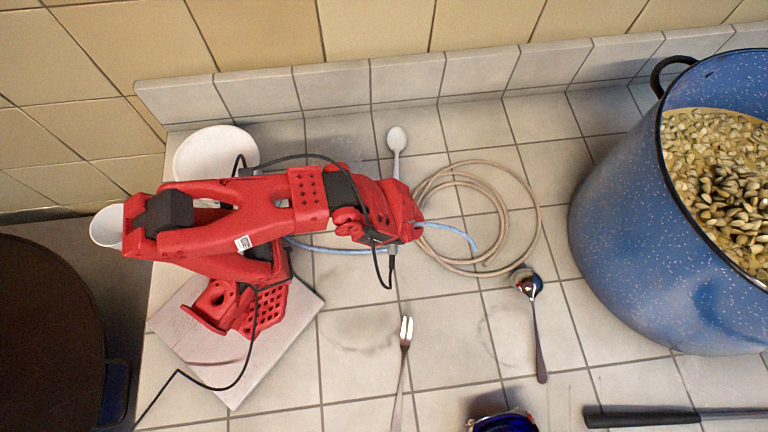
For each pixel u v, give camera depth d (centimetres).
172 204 30.4
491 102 66.1
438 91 62.8
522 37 58.5
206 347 48.9
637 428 46.3
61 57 51.6
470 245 55.7
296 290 51.9
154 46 51.9
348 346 50.1
